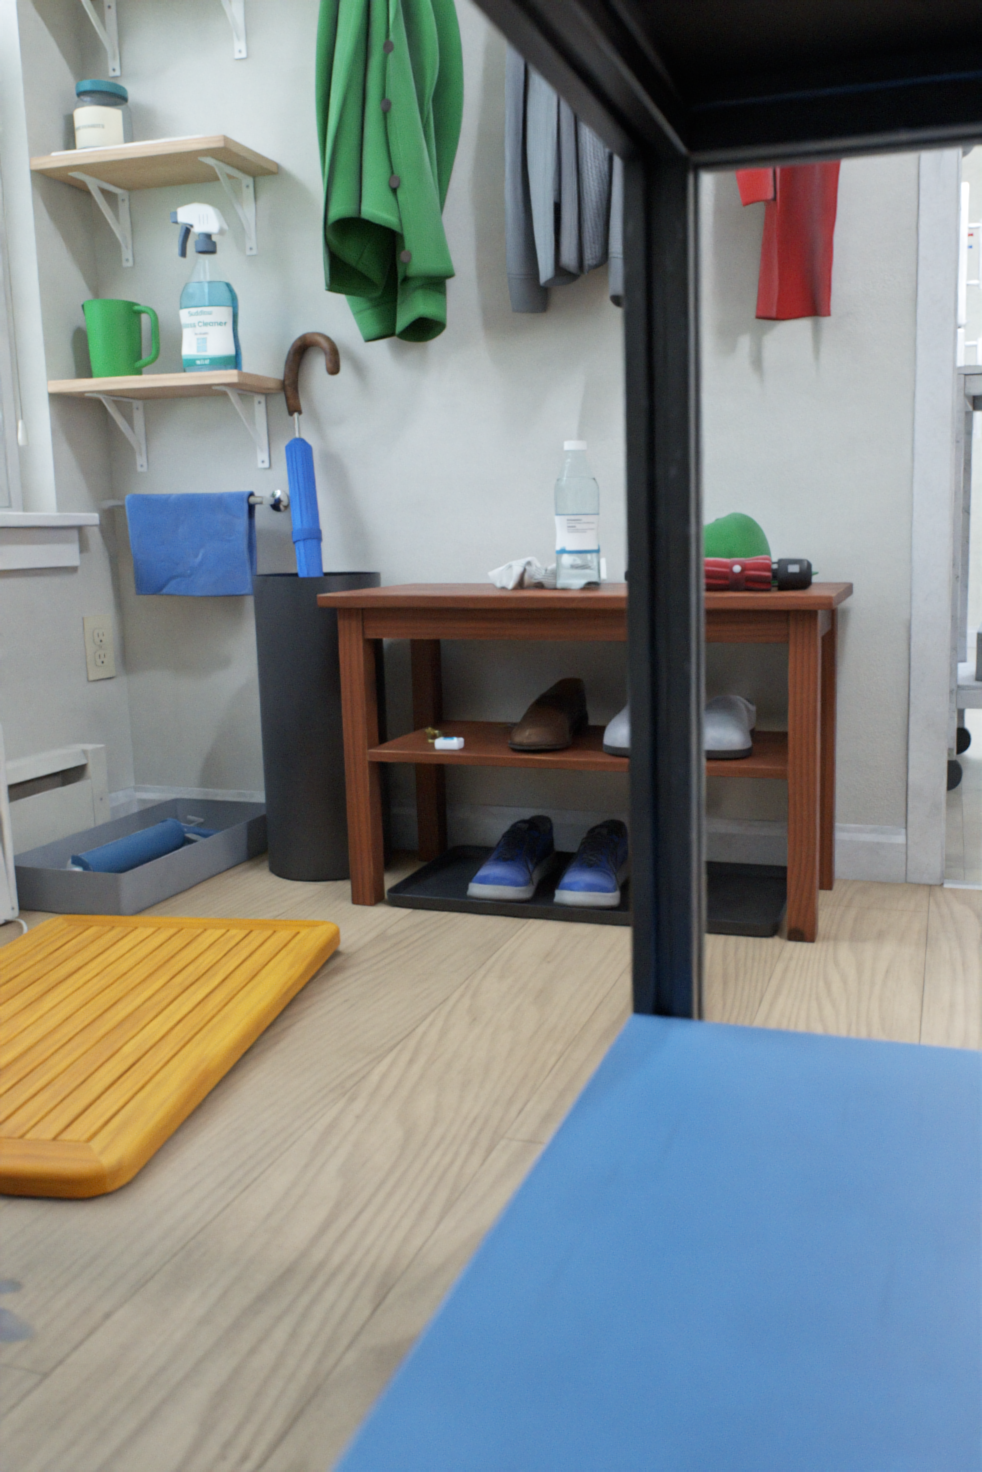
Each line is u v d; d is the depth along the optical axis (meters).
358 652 1.691
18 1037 1.233
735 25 0.615
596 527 1.642
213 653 2.121
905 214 1.692
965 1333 0.468
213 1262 0.902
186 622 2.128
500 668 1.966
